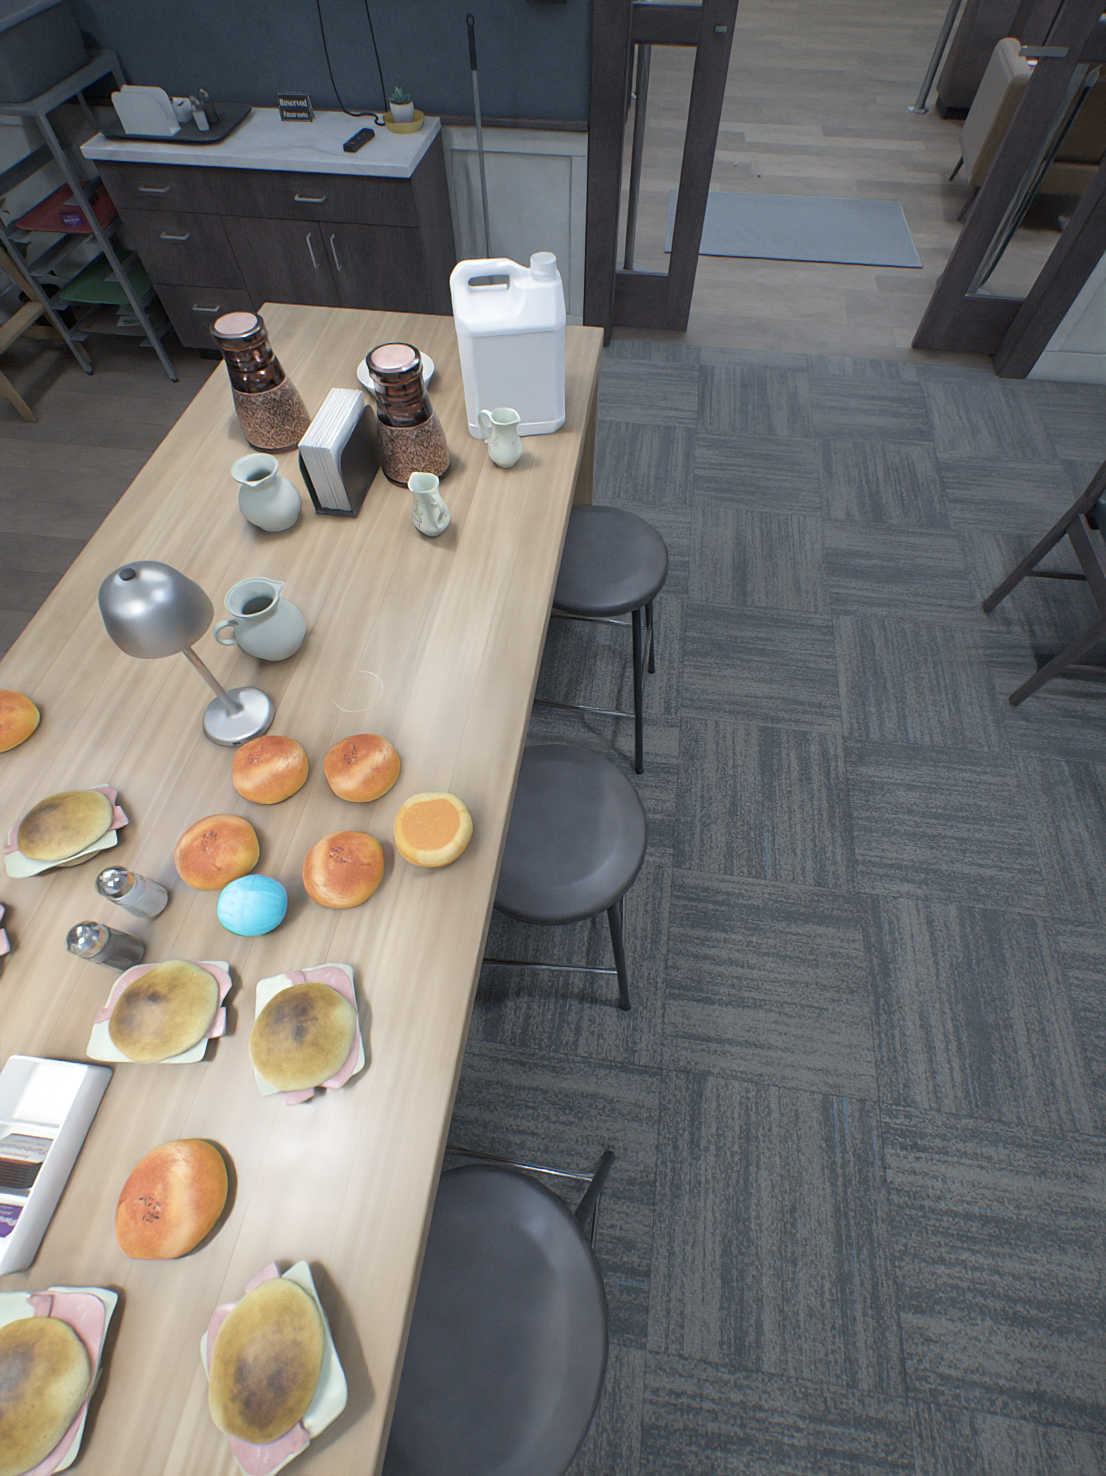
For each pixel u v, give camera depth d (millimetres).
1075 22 2156
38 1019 710
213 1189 605
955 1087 1490
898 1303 1294
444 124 2477
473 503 1144
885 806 1855
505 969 1624
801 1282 1311
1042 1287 1307
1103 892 1726
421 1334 773
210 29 2350
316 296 2638
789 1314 1286
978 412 2827
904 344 3107
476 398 1165
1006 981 1610
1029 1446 1191
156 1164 604
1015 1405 1219
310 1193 629
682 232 2803
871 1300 1297
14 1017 711
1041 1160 1418
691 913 1697
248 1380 512
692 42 2317
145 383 2937
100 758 878
